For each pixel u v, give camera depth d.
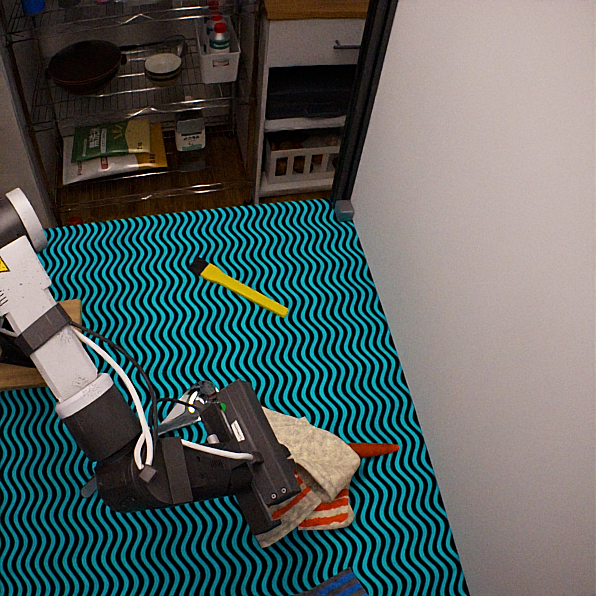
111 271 0.917
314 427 0.769
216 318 0.889
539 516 0.517
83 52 1.601
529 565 0.536
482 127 0.552
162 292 0.905
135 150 1.961
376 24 0.720
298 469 0.696
